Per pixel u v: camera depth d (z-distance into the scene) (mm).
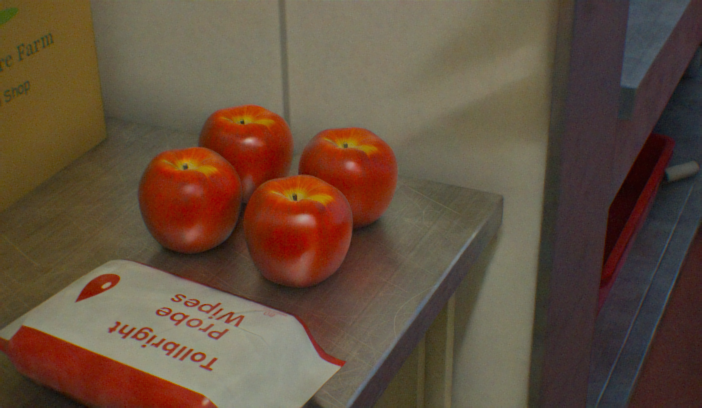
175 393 656
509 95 944
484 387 1097
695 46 1738
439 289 842
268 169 920
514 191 984
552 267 996
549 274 998
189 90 1086
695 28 1696
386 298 822
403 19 954
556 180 952
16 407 717
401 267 859
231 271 856
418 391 1053
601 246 1202
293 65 1022
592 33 952
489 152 977
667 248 2229
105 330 700
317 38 999
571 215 1024
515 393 1084
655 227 2301
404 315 803
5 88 916
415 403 1058
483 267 1034
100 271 760
